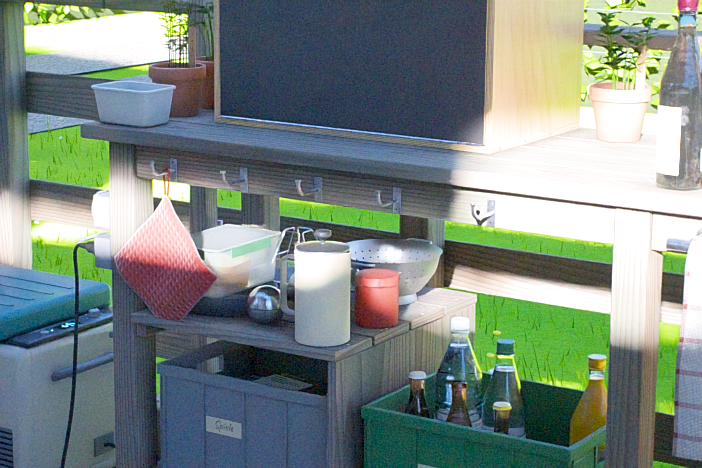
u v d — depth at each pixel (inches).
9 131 164.31
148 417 134.47
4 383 140.34
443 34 118.82
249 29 127.58
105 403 148.22
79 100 162.23
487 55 117.44
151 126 128.47
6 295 146.50
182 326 128.28
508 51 118.66
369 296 126.69
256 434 128.31
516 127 121.01
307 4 124.43
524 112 121.72
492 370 133.99
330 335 122.34
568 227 110.80
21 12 163.66
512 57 119.25
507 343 124.90
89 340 145.48
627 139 123.32
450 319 134.22
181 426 132.17
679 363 104.06
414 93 120.89
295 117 126.73
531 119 122.73
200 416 130.96
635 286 108.63
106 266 132.38
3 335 140.63
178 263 126.89
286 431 126.63
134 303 131.51
